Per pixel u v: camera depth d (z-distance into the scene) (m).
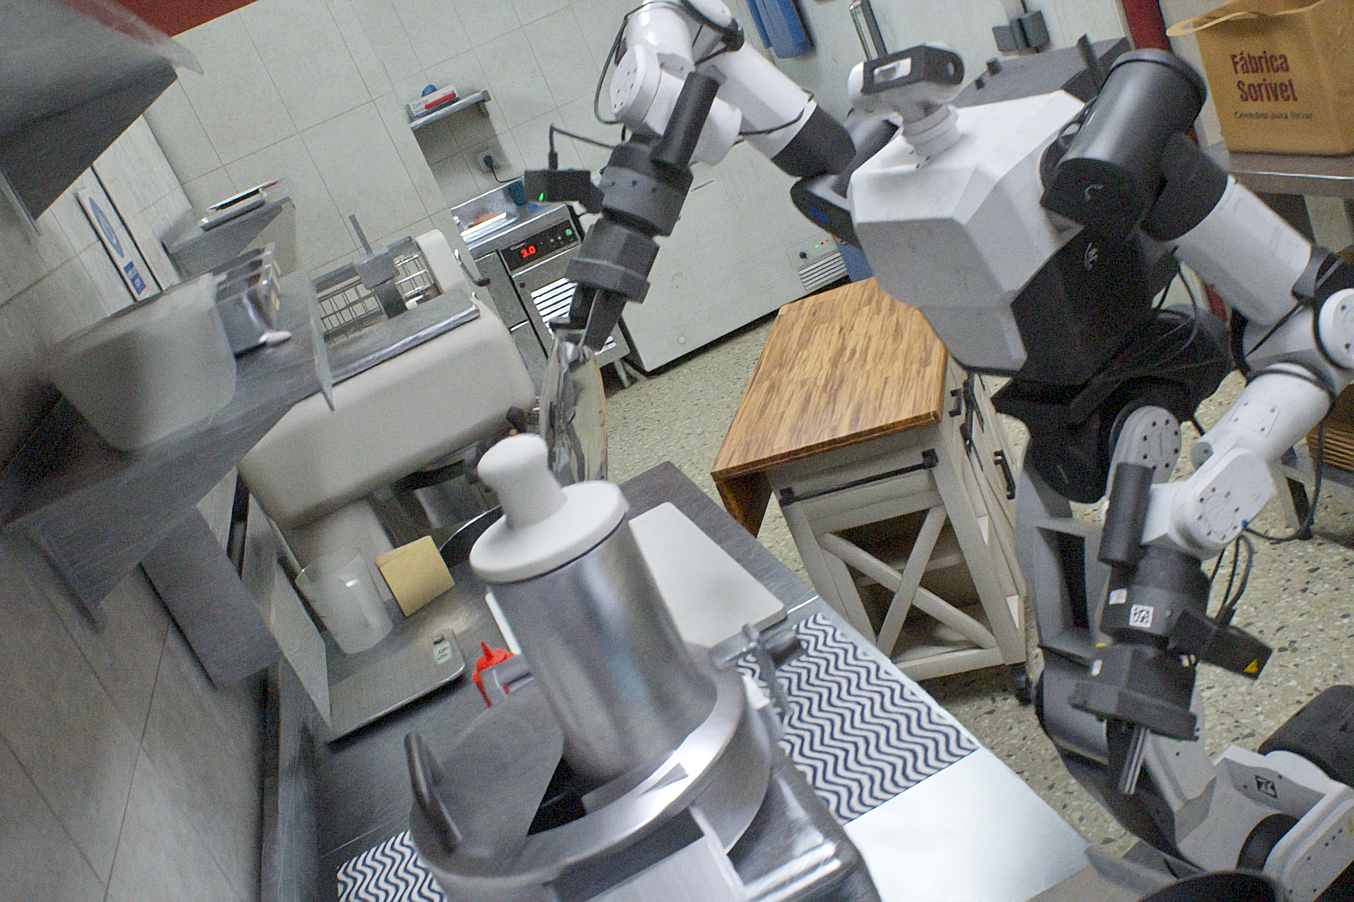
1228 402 3.603
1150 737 1.577
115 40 1.228
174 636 1.544
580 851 0.832
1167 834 1.674
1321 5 2.216
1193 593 1.194
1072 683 1.638
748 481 2.848
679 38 1.461
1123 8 3.769
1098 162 1.231
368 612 2.170
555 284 5.688
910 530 2.878
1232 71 2.457
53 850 0.961
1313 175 2.274
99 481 1.165
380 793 1.658
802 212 1.694
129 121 1.847
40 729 1.043
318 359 1.310
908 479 2.631
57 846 0.971
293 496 2.350
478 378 2.388
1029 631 2.998
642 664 0.875
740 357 5.709
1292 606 2.708
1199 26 2.477
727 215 5.822
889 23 4.939
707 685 0.927
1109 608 1.222
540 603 0.852
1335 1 2.221
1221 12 2.509
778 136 1.611
